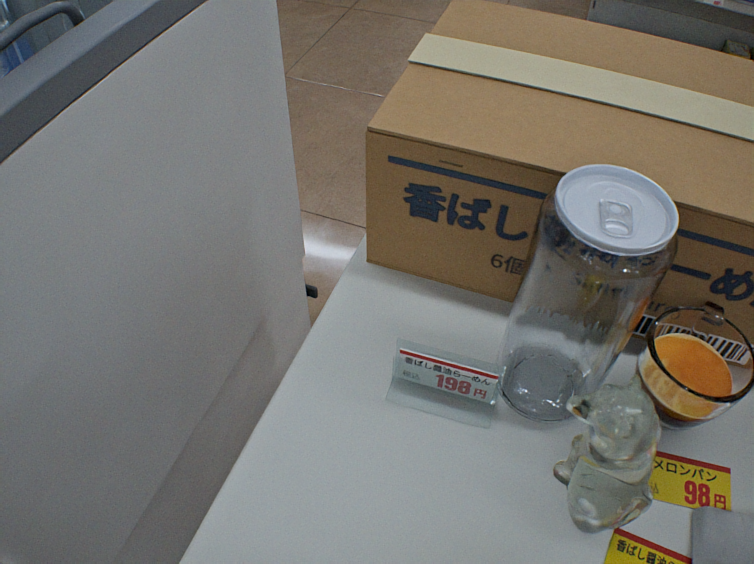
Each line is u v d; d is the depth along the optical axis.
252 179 0.790
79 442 0.587
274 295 0.977
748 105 0.378
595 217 0.257
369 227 0.417
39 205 0.455
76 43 0.457
